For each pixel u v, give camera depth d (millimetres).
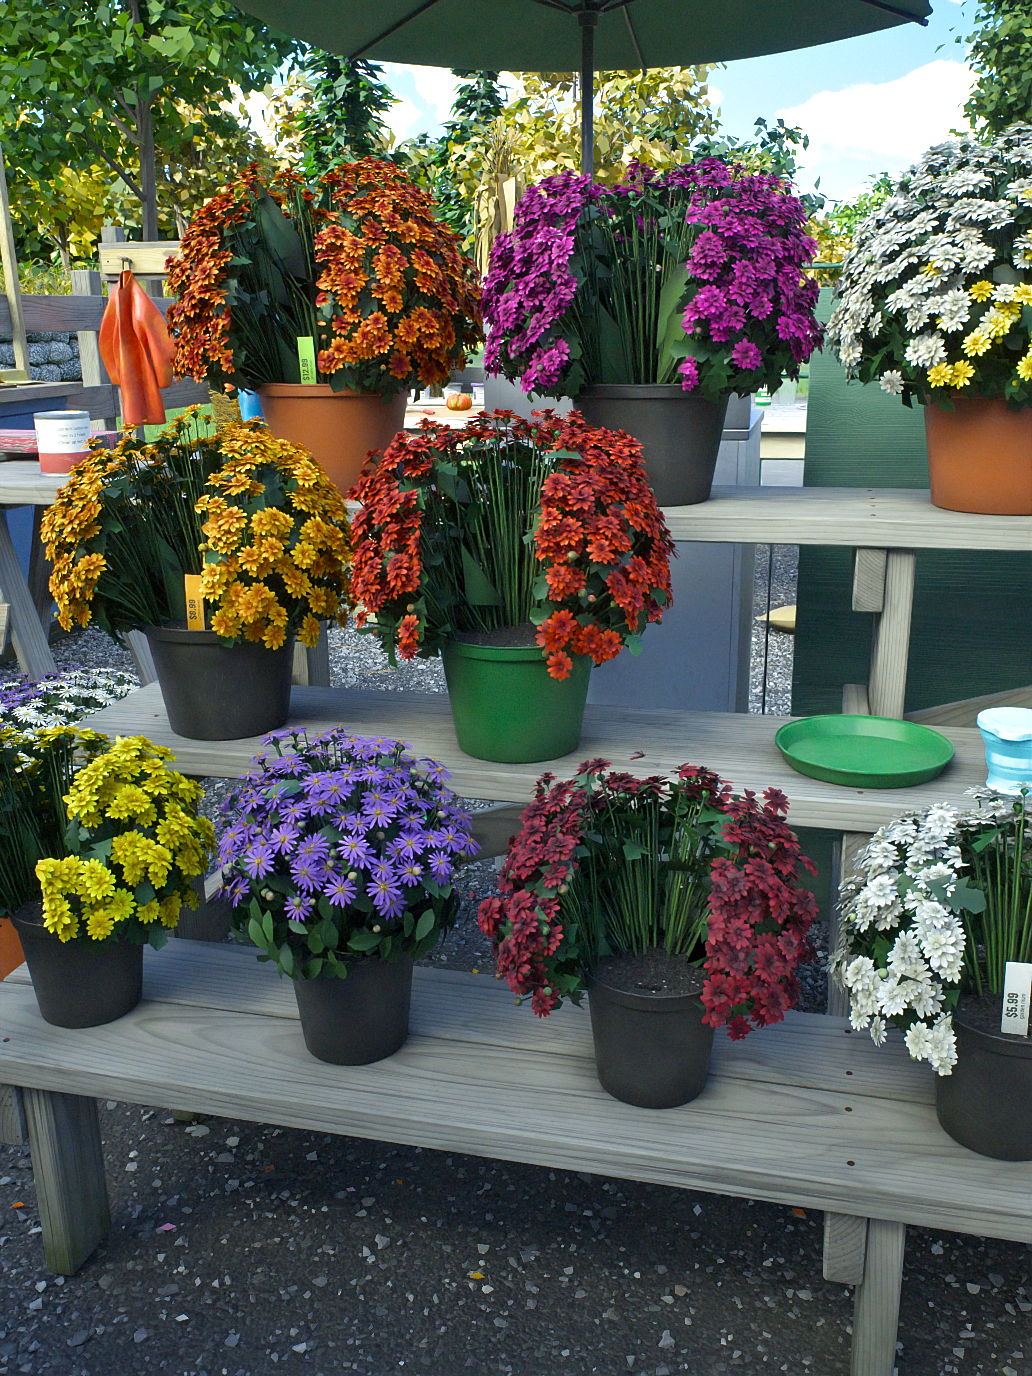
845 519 1538
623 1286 1427
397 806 1207
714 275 1434
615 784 1234
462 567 1462
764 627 4337
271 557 1377
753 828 1210
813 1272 1442
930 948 1047
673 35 4651
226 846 1270
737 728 1572
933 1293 1414
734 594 2139
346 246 1557
